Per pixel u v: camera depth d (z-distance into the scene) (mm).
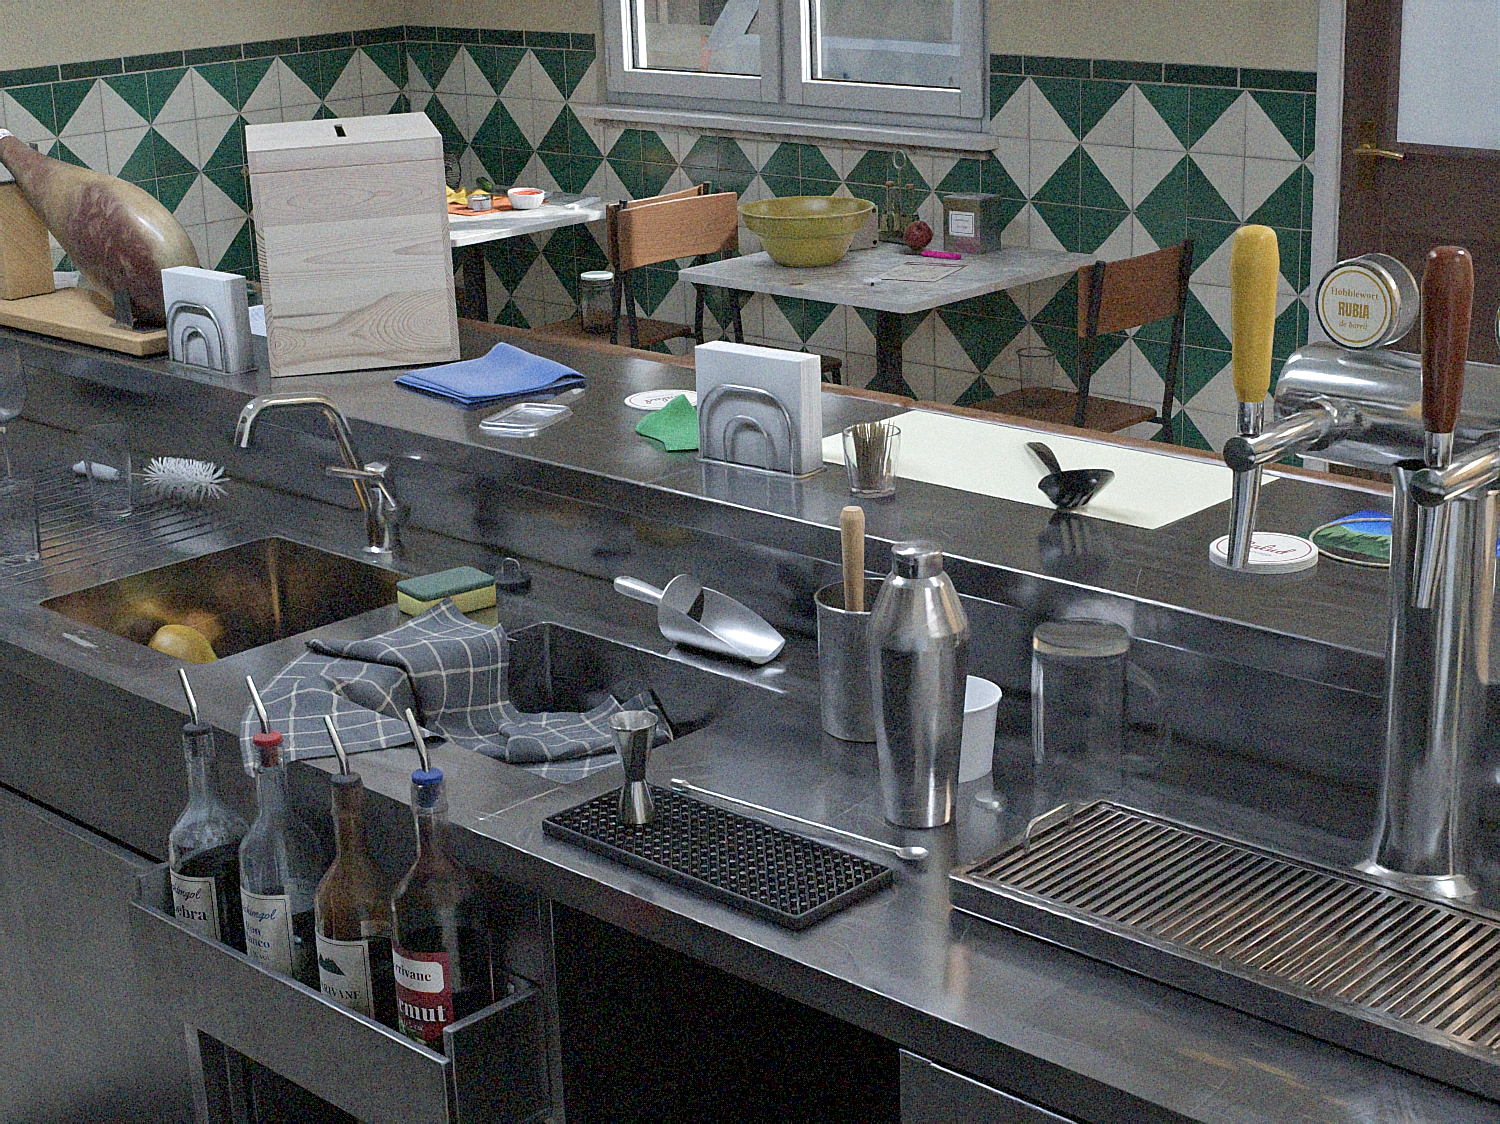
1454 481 1593
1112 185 5490
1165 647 2159
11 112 6246
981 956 1769
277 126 3225
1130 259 4895
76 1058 2681
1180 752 2139
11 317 3438
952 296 5070
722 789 2094
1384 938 1711
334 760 2190
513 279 7074
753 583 2520
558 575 2711
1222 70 5210
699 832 1996
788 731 2222
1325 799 2025
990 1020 1674
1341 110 5030
